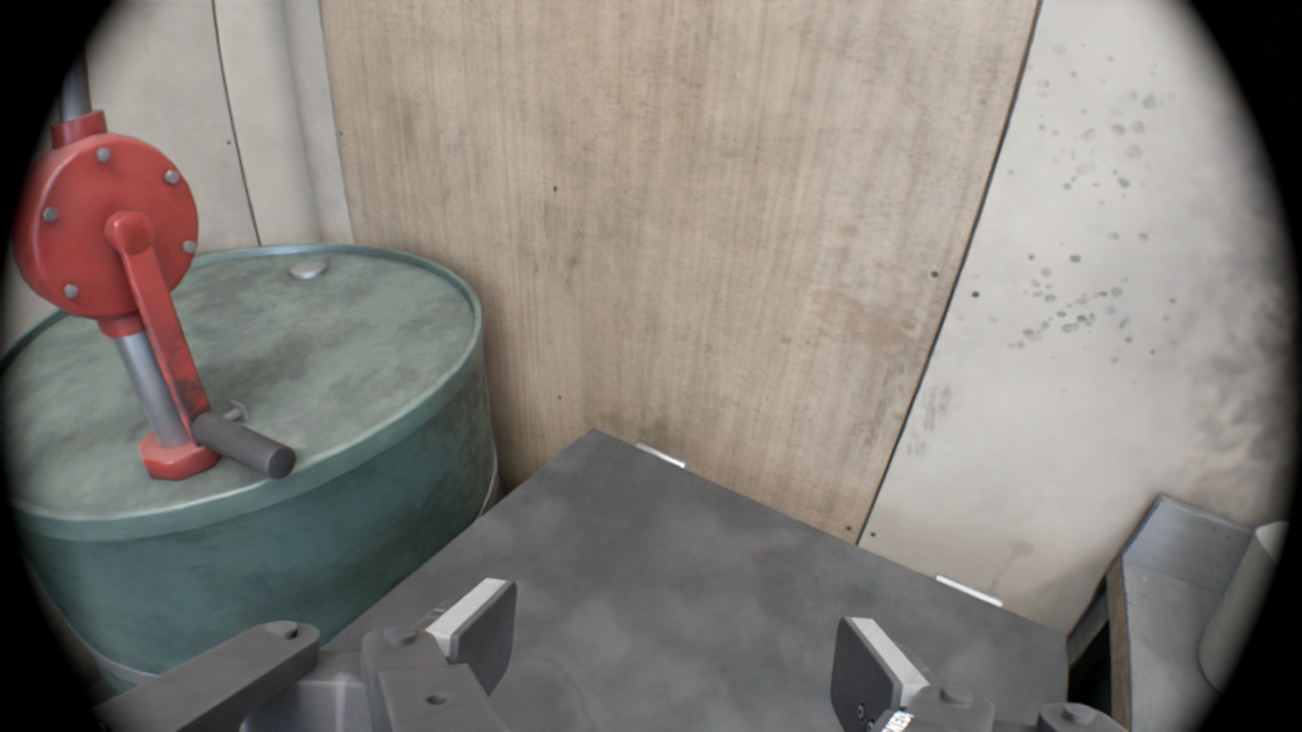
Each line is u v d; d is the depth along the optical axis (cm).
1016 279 43.7
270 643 8.2
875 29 41.4
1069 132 37.5
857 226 48.7
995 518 53.0
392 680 6.9
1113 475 45.4
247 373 54.2
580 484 56.7
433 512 57.1
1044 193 40.1
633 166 57.7
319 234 94.6
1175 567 43.7
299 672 8.2
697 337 62.6
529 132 62.7
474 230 74.1
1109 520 47.0
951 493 54.5
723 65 48.7
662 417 70.6
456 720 6.2
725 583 47.7
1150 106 33.9
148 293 33.2
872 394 54.6
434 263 78.1
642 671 40.5
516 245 71.2
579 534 51.2
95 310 31.7
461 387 57.0
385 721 6.3
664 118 53.7
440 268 76.9
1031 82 37.5
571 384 76.9
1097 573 49.5
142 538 37.2
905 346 50.9
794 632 44.0
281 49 78.1
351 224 88.7
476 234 74.2
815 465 61.6
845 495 61.2
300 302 68.1
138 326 35.5
